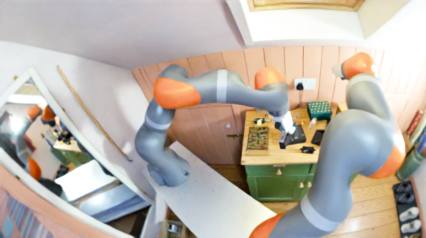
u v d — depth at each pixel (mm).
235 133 1588
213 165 2018
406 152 1098
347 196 312
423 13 276
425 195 786
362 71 473
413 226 713
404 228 790
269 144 1117
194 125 1607
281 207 1485
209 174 1165
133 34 717
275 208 1495
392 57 772
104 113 1046
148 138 908
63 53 710
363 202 1220
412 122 1052
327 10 759
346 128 298
